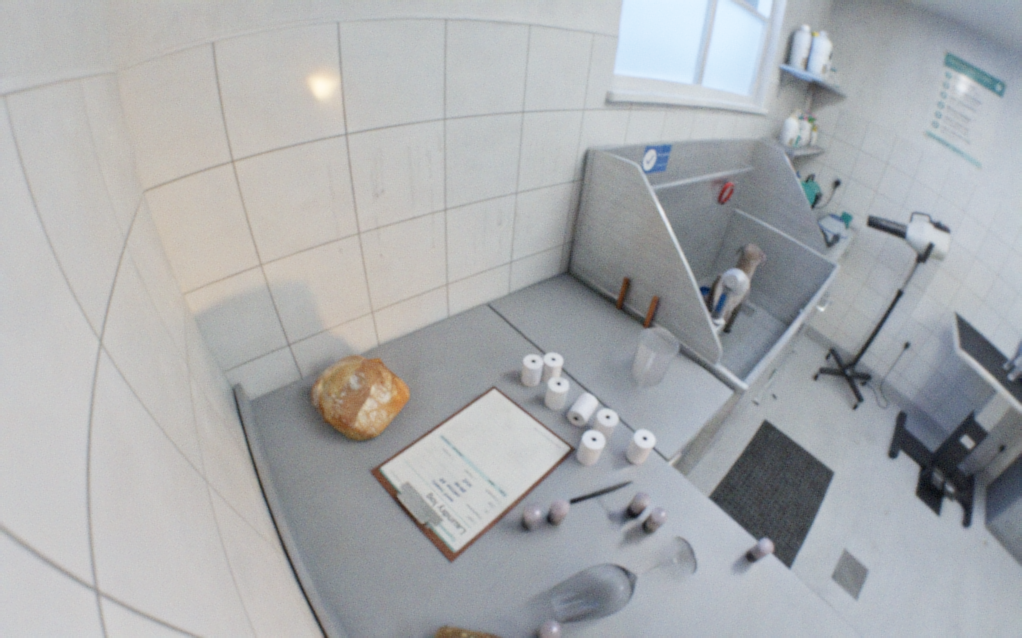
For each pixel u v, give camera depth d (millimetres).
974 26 733
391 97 632
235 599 251
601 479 712
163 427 287
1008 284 1165
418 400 830
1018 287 1102
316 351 842
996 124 928
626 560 592
